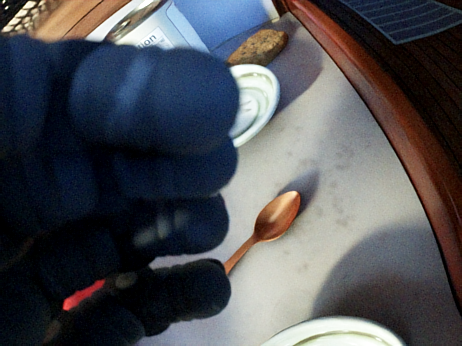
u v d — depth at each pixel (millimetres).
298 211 180
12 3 187
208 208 55
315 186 183
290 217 176
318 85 224
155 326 59
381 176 165
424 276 123
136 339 54
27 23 235
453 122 1013
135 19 214
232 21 302
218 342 158
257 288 166
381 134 178
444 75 1136
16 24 233
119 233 53
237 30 314
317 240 165
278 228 179
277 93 205
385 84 152
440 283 116
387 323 121
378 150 174
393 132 157
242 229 191
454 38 1203
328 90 217
